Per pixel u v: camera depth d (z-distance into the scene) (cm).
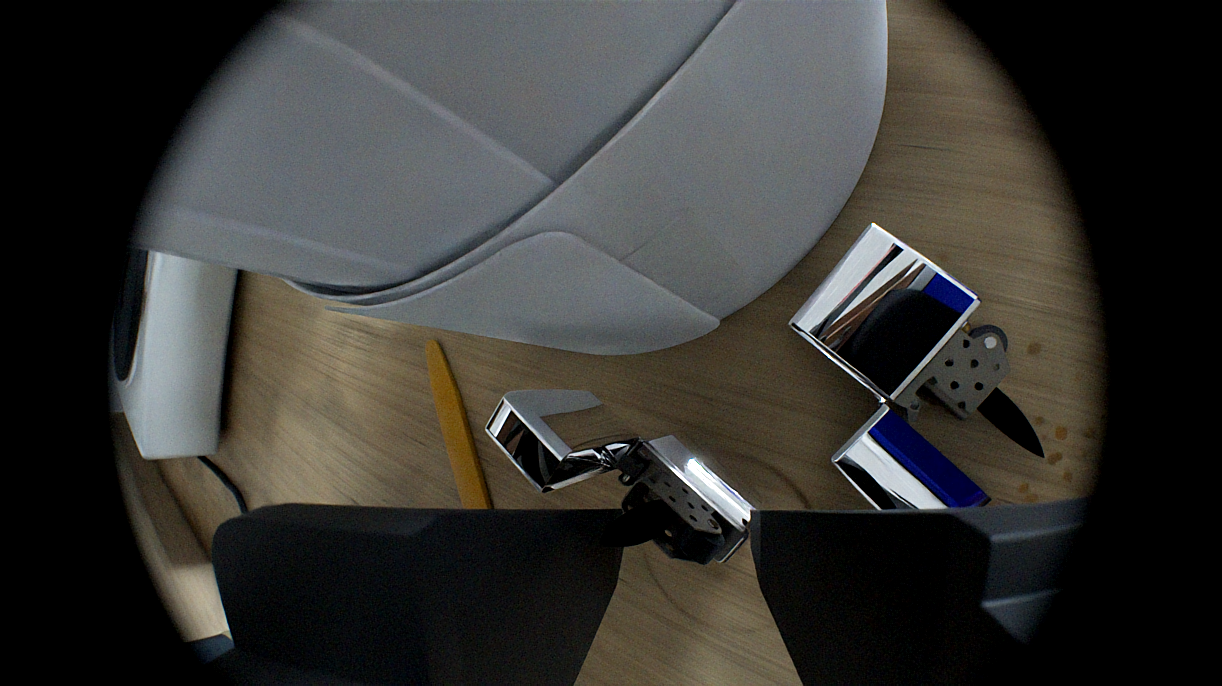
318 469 26.9
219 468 36.3
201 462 39.1
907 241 12.1
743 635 14.2
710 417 14.9
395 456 22.9
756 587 14.0
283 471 29.4
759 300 14.2
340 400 25.6
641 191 6.6
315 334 27.3
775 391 13.9
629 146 5.6
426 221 5.9
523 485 18.7
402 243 6.4
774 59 5.8
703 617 14.8
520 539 5.9
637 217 7.1
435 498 21.4
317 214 5.2
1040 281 10.4
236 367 34.1
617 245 7.7
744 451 14.3
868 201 12.6
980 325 11.2
